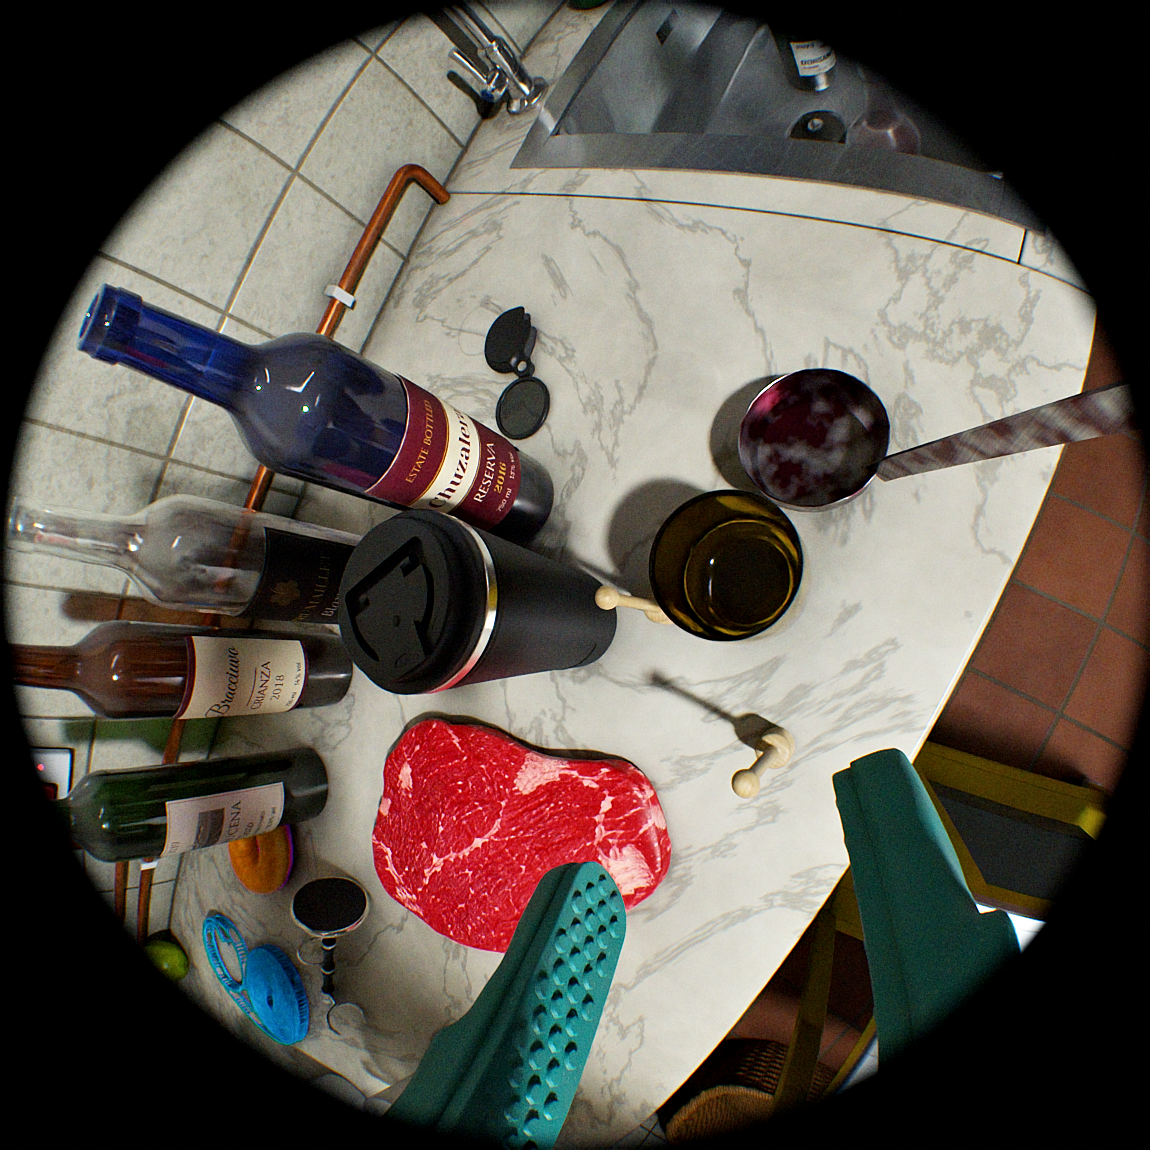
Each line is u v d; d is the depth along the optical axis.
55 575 0.396
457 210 0.518
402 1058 0.402
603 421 0.392
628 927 0.327
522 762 0.365
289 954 0.491
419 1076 0.057
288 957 0.490
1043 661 0.889
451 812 0.387
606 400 0.393
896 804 0.059
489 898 0.361
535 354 0.434
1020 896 0.253
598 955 0.081
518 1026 0.062
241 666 0.388
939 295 0.287
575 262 0.428
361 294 0.525
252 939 0.527
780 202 0.345
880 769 0.067
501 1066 0.056
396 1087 0.324
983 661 0.944
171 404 0.427
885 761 0.068
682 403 0.362
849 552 0.297
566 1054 0.064
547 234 0.449
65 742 0.448
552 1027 0.066
